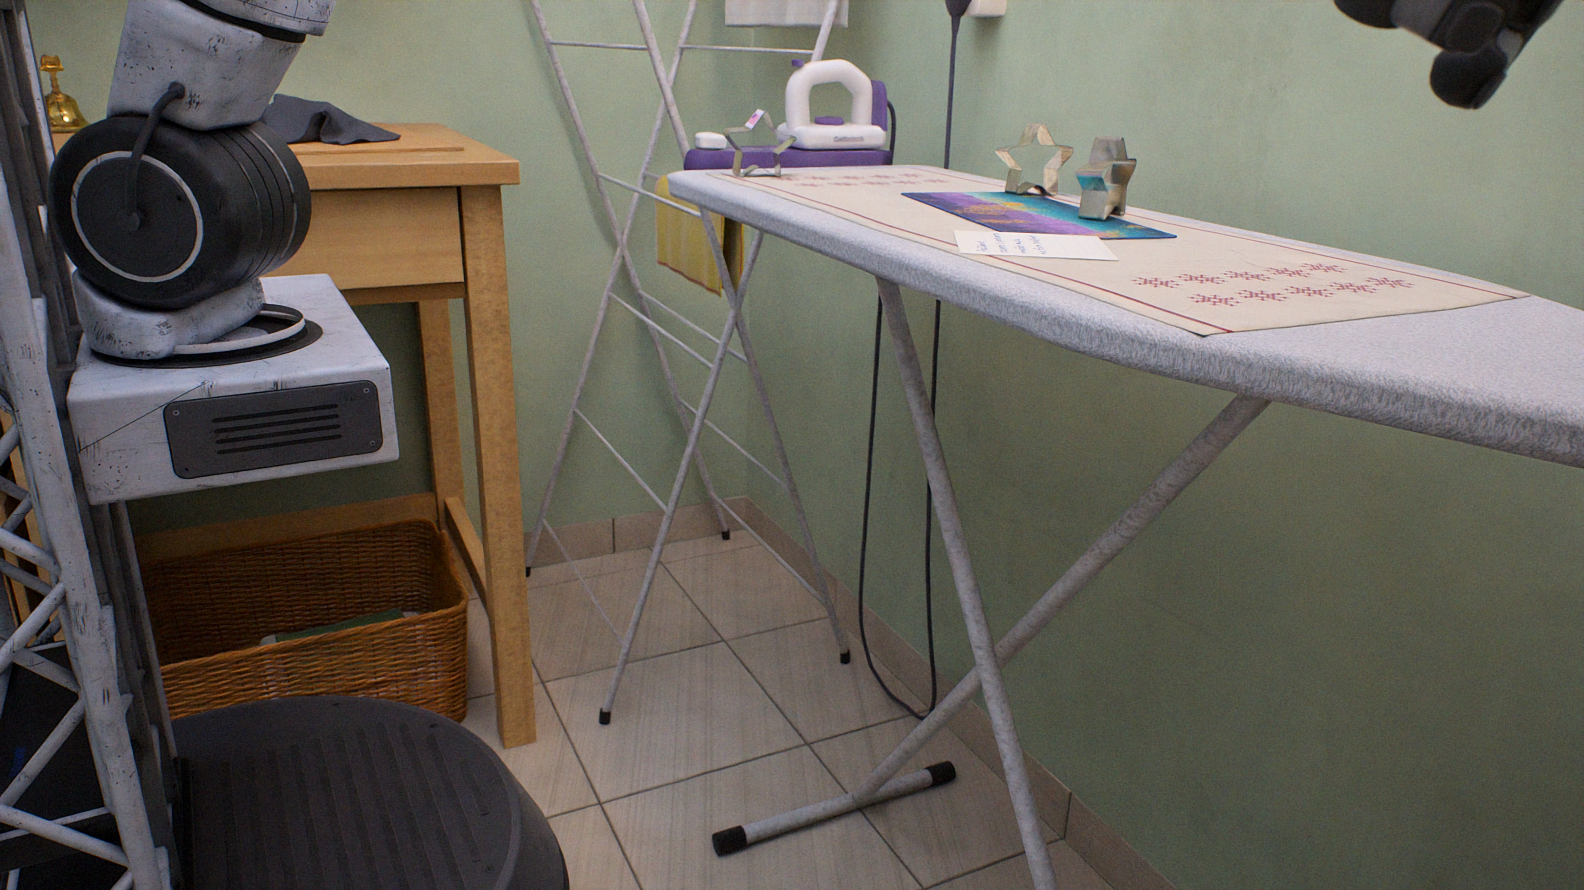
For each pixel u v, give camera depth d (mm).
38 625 700
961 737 1681
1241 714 1163
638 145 1999
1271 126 1033
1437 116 888
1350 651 1030
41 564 690
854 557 1935
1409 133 912
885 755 1643
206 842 1004
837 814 1502
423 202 1317
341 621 1966
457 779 1099
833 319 1888
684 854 1432
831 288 1880
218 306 831
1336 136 973
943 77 1501
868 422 1823
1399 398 543
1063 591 1032
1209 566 1177
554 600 2062
